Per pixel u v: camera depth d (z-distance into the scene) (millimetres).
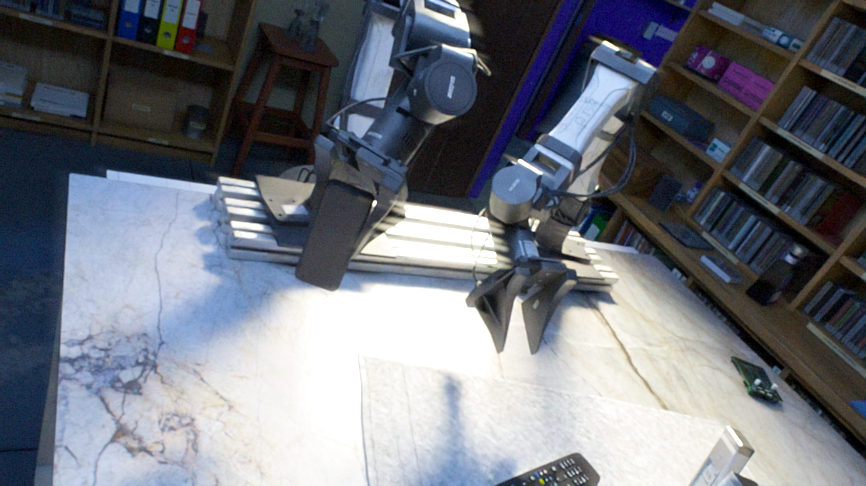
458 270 1130
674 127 2200
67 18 2357
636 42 4905
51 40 2595
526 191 817
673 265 2074
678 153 2364
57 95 2565
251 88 3018
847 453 1176
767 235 1859
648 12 4778
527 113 5012
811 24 1990
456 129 3310
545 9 3083
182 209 981
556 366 1032
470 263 1123
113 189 954
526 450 835
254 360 781
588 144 946
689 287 1834
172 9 2415
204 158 2831
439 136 3295
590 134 920
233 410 707
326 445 718
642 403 1043
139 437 634
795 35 2030
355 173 722
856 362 1606
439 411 831
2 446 1450
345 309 936
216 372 742
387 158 653
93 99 2733
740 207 1943
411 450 756
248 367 768
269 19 2858
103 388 664
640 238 2044
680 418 1044
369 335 909
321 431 731
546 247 1258
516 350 1025
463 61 641
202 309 818
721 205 1997
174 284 836
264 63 2969
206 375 732
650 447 947
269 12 2840
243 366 766
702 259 1829
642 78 922
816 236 1733
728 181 2042
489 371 951
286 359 804
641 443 946
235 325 818
